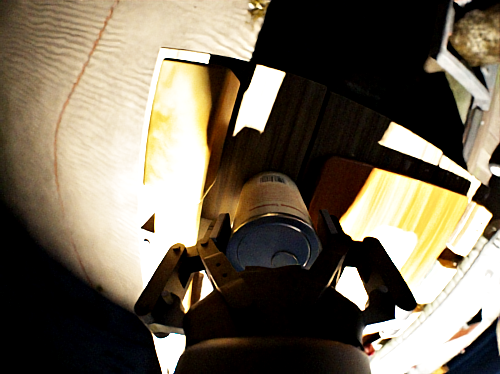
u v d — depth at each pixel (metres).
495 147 0.981
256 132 0.220
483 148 1.000
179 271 0.122
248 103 0.208
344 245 0.114
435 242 0.270
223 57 0.187
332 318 0.072
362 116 0.212
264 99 0.206
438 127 1.567
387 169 0.226
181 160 0.133
